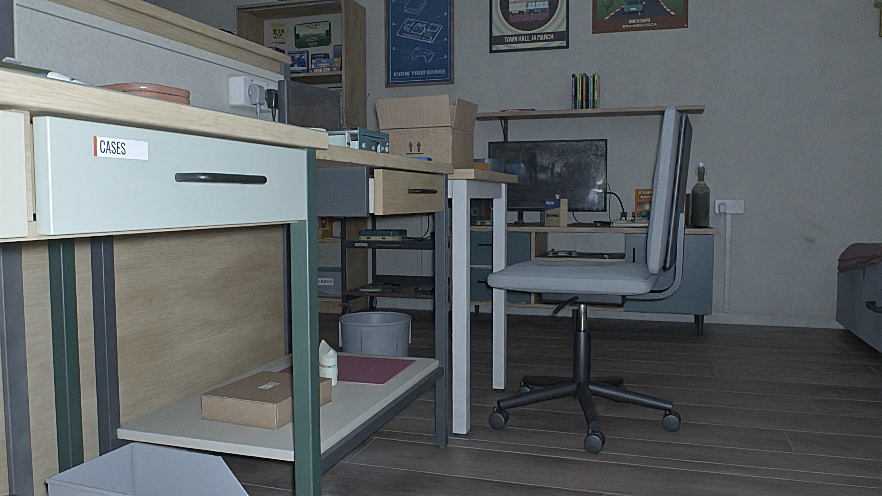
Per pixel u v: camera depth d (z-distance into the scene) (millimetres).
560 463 1741
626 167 3795
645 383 2495
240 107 1698
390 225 4223
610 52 3779
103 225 635
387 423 2056
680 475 1659
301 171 986
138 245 1407
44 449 1193
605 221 3593
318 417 1051
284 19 4307
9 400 1115
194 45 1562
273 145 963
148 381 1441
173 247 1510
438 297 1825
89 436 1290
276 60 1887
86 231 616
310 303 1021
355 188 1396
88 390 1287
